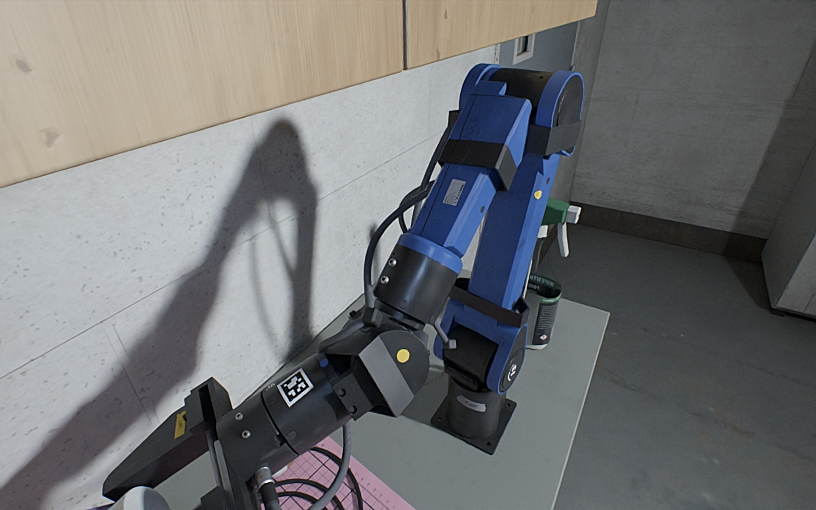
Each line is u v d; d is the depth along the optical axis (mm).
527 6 339
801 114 2097
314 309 706
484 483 501
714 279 2357
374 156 743
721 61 2163
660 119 2411
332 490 306
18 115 90
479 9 266
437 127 922
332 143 638
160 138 116
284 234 599
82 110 99
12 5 85
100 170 378
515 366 488
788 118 2129
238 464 292
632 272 2431
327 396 308
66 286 378
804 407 1637
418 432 561
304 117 575
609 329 2031
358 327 315
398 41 200
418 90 813
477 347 487
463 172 346
